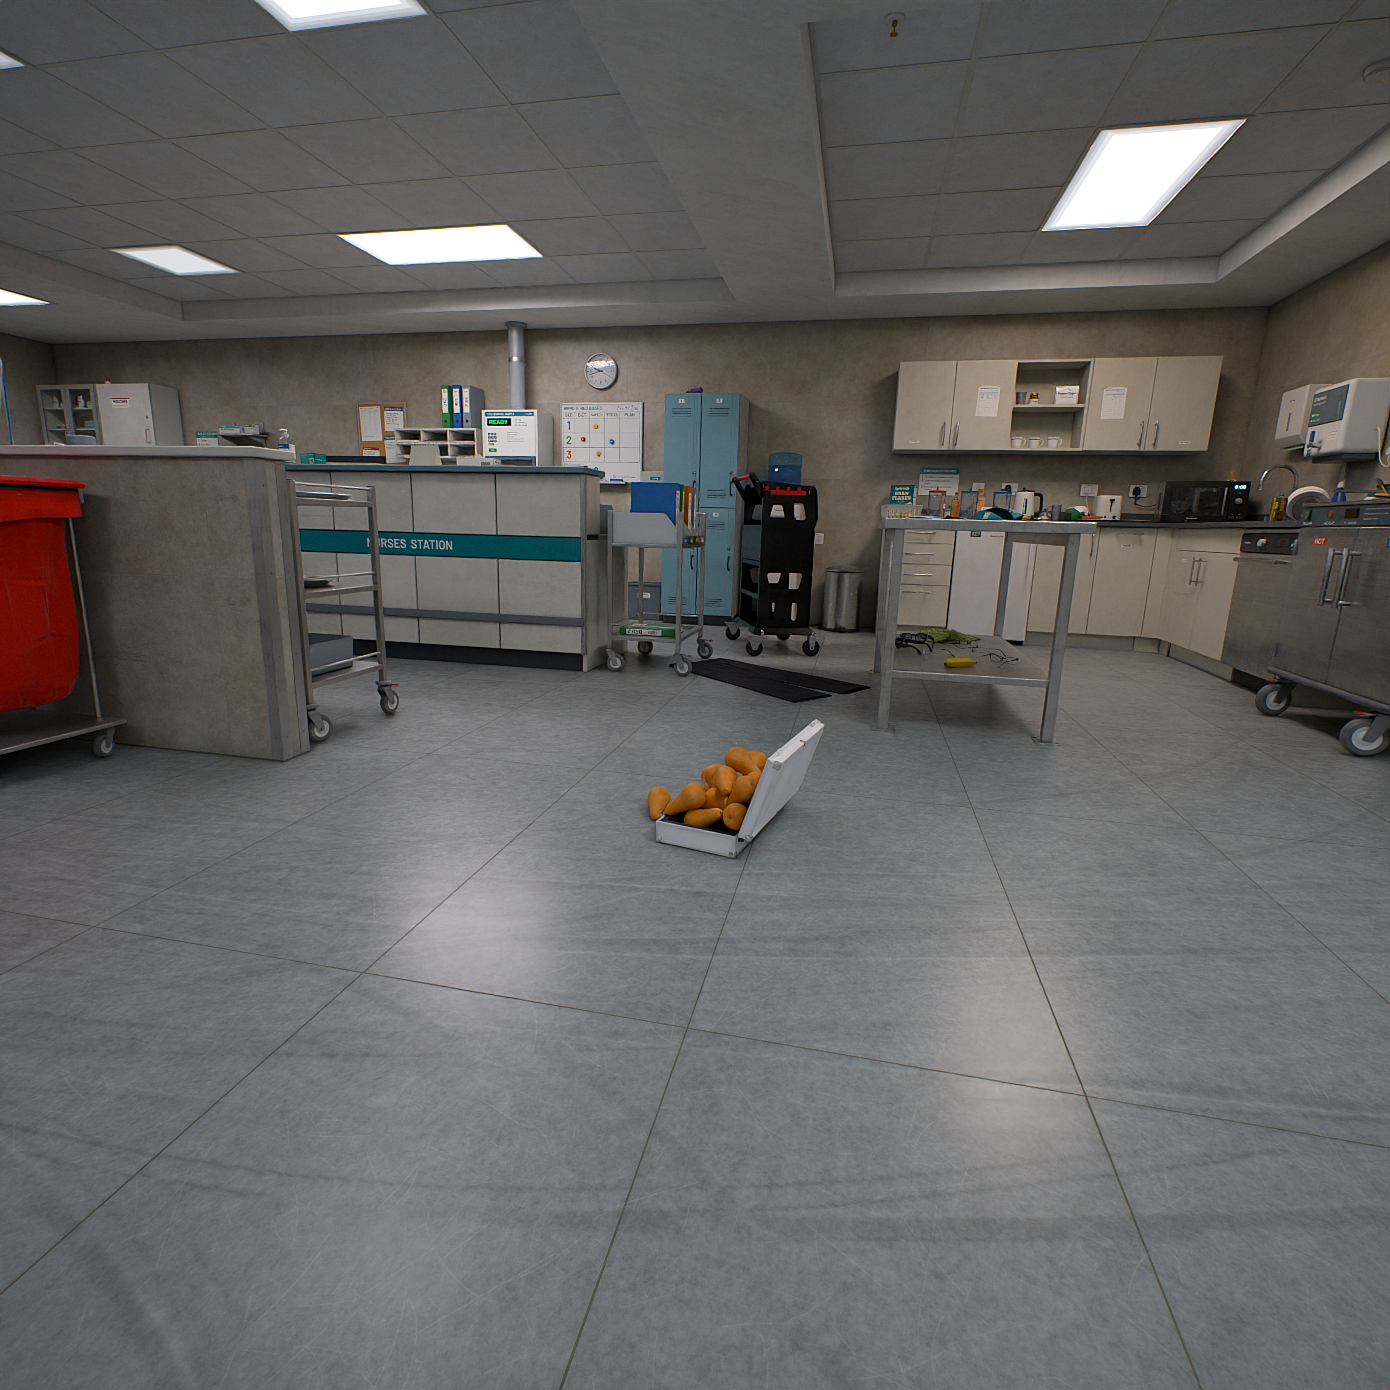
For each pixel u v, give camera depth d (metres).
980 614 5.507
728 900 1.650
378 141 3.587
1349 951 1.511
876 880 1.763
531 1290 0.803
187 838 1.891
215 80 3.116
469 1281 0.810
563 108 3.258
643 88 2.824
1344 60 2.794
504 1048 1.169
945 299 5.290
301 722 2.561
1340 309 4.441
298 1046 1.162
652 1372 0.728
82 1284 0.797
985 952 1.473
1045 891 1.731
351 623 4.359
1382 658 2.837
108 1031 1.184
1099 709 3.562
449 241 4.848
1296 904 1.701
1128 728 3.223
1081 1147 1.009
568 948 1.448
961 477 5.905
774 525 4.710
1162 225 4.305
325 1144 0.982
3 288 5.628
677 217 4.380
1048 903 1.675
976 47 2.771
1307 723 3.396
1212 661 4.589
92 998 1.263
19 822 1.961
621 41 2.552
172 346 7.195
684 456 5.901
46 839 1.864
